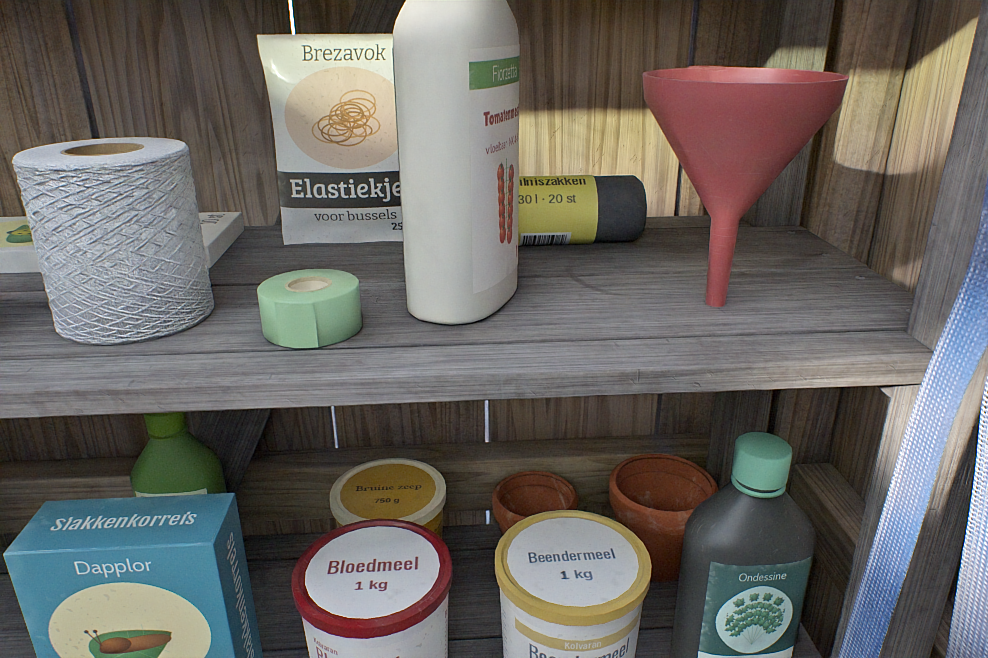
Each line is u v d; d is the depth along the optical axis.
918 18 0.672
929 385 0.303
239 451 0.805
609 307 0.508
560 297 0.526
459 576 0.782
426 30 0.409
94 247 0.429
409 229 0.462
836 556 0.759
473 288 0.468
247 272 0.580
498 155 0.457
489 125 0.441
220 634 0.543
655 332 0.468
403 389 0.416
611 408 0.891
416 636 0.560
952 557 0.491
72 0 0.681
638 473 0.812
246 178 0.755
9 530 0.846
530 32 0.720
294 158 0.609
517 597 0.562
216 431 0.794
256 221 0.773
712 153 0.439
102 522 0.533
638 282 0.554
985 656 0.315
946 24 0.635
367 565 0.595
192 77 0.714
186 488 0.696
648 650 0.690
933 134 0.656
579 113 0.753
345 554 0.608
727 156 0.437
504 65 0.445
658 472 0.814
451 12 0.408
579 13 0.716
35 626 0.529
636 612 0.579
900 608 0.506
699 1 0.720
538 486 0.816
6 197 0.746
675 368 0.424
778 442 0.551
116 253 0.433
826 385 0.434
